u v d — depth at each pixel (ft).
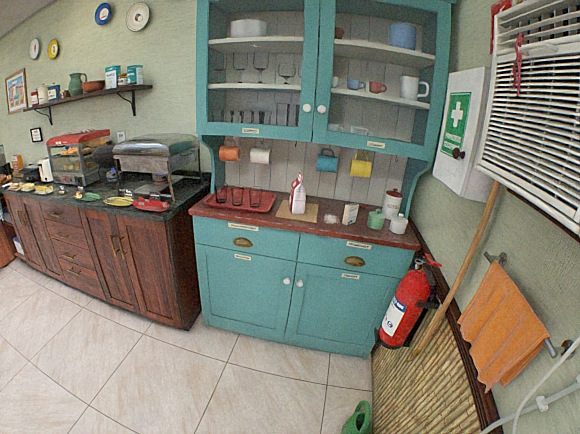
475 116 1.599
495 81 1.124
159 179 4.621
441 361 2.174
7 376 3.463
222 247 4.327
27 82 5.673
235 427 3.515
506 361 1.094
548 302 0.980
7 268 6.569
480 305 1.556
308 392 4.116
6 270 6.471
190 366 4.559
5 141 7.141
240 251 4.275
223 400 3.961
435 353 2.355
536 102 0.772
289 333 4.808
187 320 5.153
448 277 2.516
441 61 2.409
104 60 4.814
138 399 3.791
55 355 4.254
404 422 2.456
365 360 4.676
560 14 0.456
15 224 5.682
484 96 1.462
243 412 3.769
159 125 5.215
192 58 4.383
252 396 4.056
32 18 4.623
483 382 1.240
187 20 4.036
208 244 4.385
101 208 4.074
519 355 0.977
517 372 0.988
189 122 5.009
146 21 4.114
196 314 5.663
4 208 6.146
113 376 4.124
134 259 4.513
